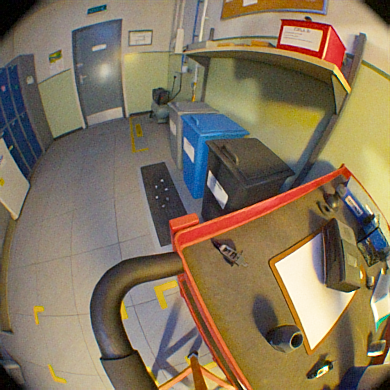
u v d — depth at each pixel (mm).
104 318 61
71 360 281
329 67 173
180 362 494
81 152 1574
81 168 1366
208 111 1067
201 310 114
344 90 245
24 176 994
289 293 141
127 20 881
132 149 1661
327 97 363
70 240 846
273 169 613
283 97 575
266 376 72
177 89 1867
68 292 606
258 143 764
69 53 833
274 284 152
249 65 656
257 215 216
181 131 1134
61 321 449
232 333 114
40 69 656
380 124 188
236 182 584
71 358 293
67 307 536
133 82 1916
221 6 459
